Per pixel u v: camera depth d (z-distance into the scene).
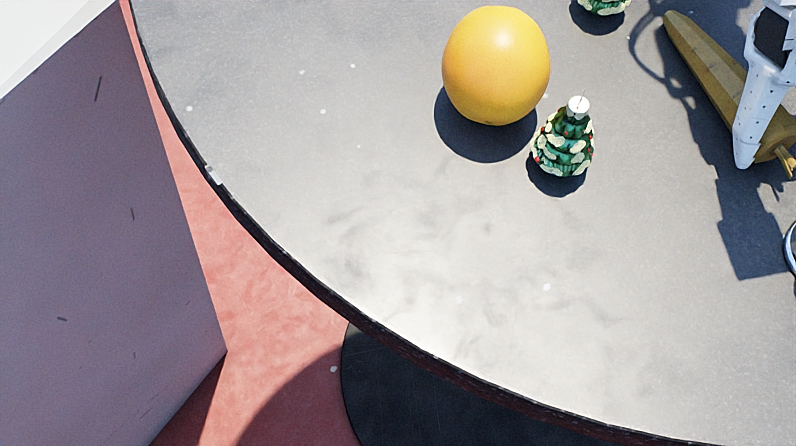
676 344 0.529
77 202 0.949
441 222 0.557
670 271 0.549
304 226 0.552
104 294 1.106
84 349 1.140
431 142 0.582
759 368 0.524
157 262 1.178
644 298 0.540
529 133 0.587
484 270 0.544
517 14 0.546
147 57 0.602
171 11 0.619
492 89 0.540
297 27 0.617
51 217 0.924
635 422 0.508
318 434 1.535
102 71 0.864
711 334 0.532
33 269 0.948
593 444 1.532
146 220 1.093
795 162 0.560
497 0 0.633
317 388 1.570
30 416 1.116
